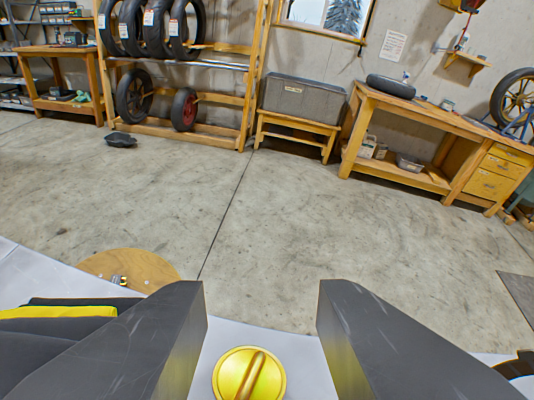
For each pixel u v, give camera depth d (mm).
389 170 2166
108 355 52
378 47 2004
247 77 1925
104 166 1887
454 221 2038
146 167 1963
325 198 1987
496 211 2330
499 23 1603
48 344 132
